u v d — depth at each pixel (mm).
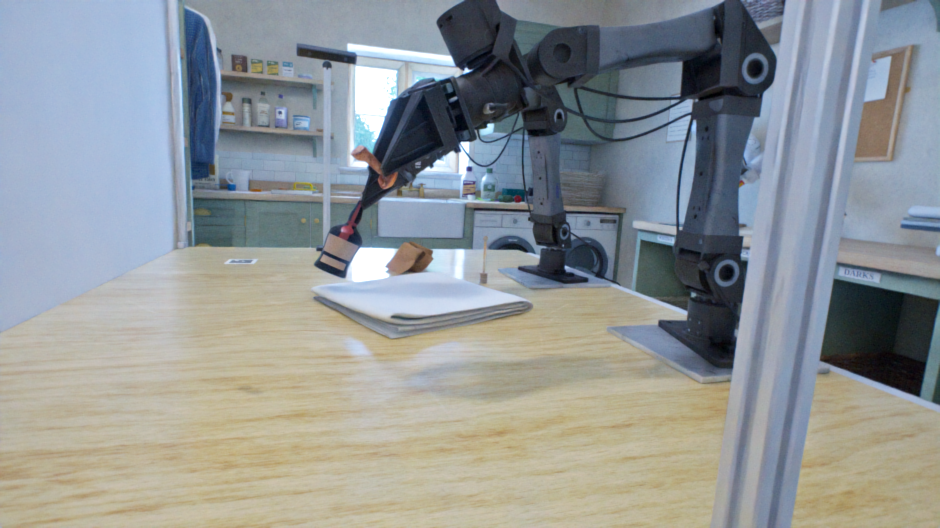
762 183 177
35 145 708
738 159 633
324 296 838
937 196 1849
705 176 651
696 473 392
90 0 870
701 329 678
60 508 316
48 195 741
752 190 2662
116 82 978
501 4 3898
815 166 160
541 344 694
